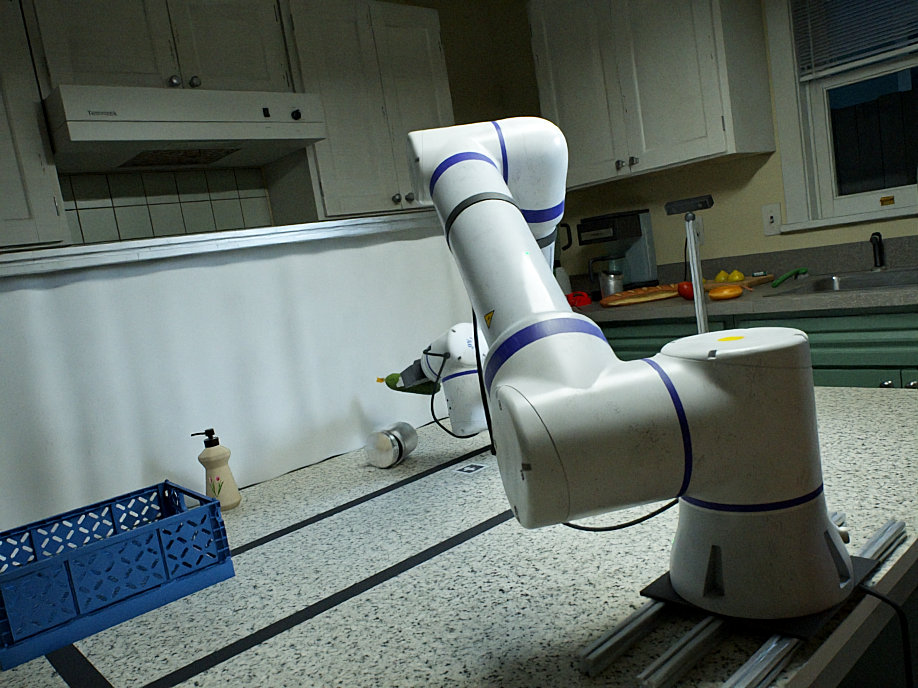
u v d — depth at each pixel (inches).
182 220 97.50
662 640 31.96
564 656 31.93
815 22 97.72
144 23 82.78
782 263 105.88
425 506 54.65
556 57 112.99
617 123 107.46
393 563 45.01
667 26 98.96
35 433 56.67
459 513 51.98
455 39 130.94
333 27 99.26
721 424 29.73
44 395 57.05
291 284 71.37
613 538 43.49
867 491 44.41
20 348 56.12
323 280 74.14
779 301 82.69
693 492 31.35
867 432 55.36
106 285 60.43
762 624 30.07
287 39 95.26
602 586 37.75
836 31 96.04
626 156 107.46
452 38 130.47
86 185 89.69
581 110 111.60
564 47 111.57
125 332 61.44
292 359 71.78
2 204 73.07
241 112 84.61
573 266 134.59
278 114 87.75
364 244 77.59
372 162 103.20
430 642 34.92
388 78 105.12
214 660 36.51
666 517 45.35
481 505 52.91
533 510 29.14
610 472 29.08
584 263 132.64
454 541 46.94
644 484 29.69
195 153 89.65
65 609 45.17
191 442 64.64
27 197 74.57
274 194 104.98
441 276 84.06
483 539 46.52
